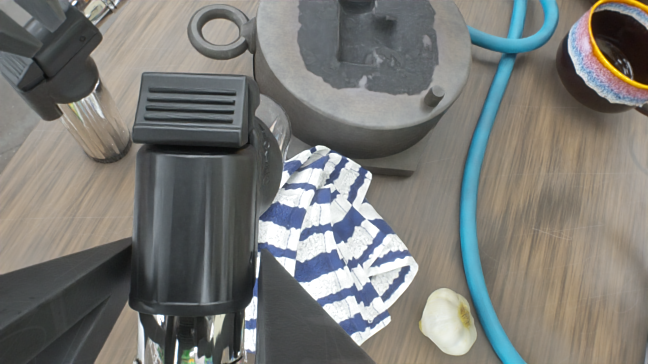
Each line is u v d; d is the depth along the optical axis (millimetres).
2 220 329
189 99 97
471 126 432
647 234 426
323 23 355
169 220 94
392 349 348
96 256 95
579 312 386
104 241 338
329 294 311
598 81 409
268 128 135
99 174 354
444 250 384
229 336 100
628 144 460
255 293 306
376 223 346
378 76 347
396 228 383
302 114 341
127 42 398
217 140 96
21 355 70
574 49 421
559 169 433
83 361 92
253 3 436
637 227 427
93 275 89
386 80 347
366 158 382
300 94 330
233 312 101
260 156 118
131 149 365
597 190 433
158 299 94
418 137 377
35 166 347
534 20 496
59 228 335
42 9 116
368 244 337
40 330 74
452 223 394
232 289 98
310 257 310
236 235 99
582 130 455
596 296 394
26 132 1252
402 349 349
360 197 348
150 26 408
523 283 386
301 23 351
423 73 356
